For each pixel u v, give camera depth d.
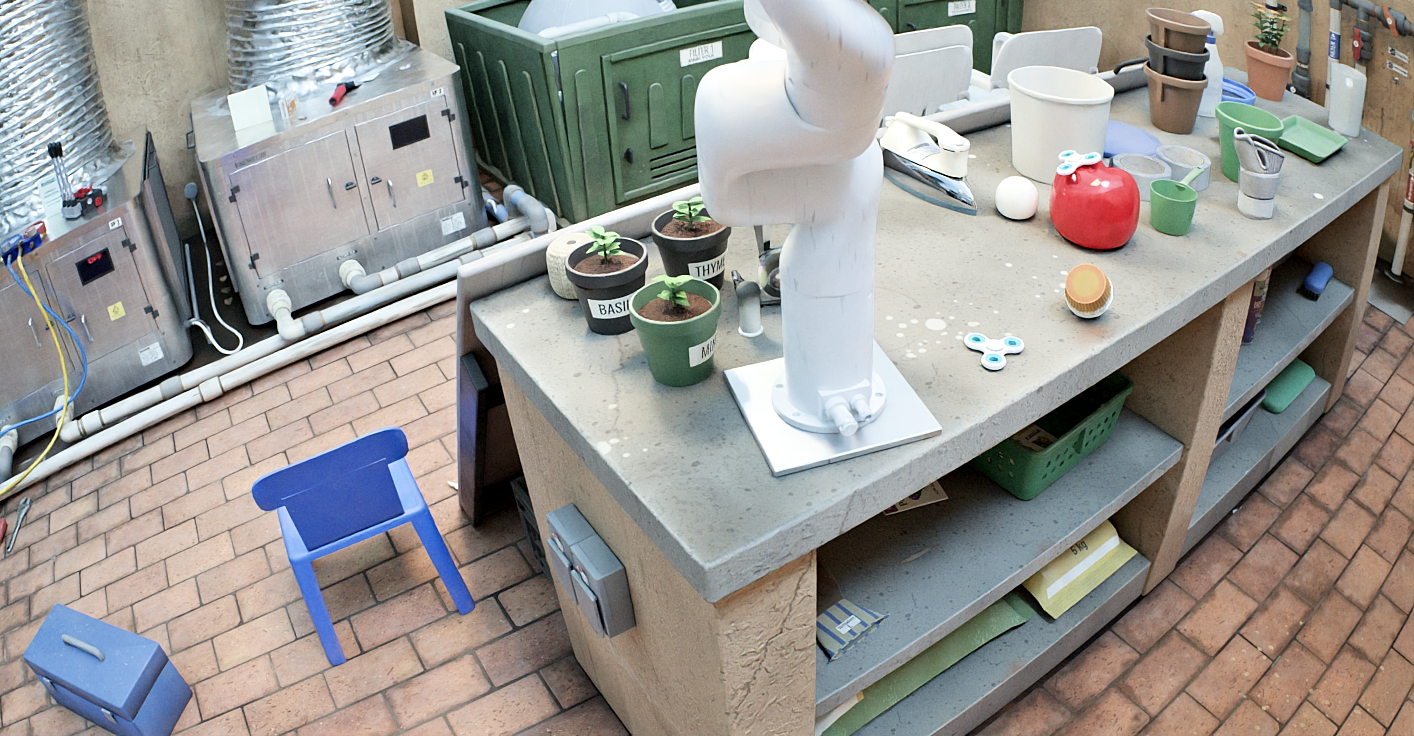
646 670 1.315
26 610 1.907
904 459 0.966
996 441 1.048
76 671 1.539
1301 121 1.731
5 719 1.588
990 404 1.024
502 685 1.742
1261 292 1.674
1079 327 1.133
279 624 1.888
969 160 1.582
